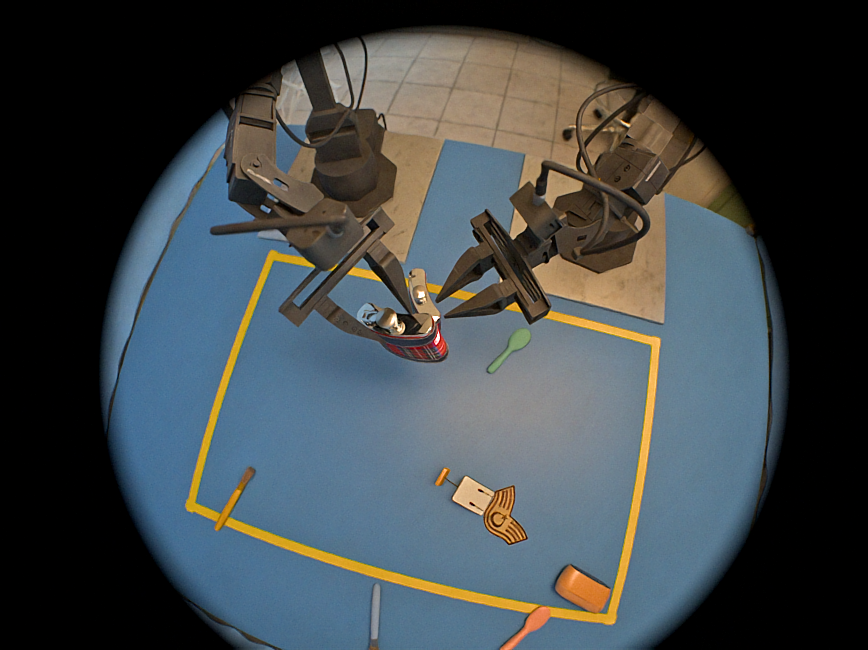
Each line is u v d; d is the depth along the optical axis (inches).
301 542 20.81
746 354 23.07
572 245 13.56
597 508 21.02
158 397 23.01
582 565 20.25
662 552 20.23
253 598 19.93
